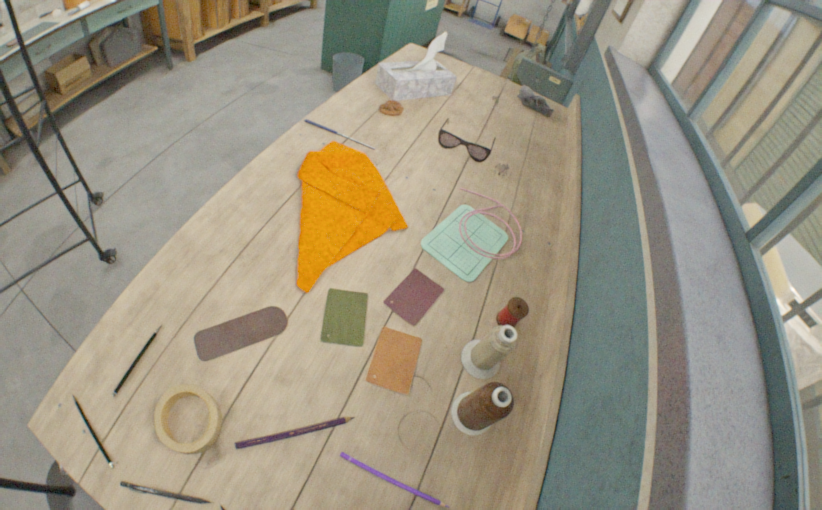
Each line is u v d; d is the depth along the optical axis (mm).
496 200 829
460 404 504
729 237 387
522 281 699
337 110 919
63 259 1279
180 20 2208
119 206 1541
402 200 760
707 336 263
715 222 397
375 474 435
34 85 860
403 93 999
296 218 671
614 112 770
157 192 1652
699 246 346
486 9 4745
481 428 481
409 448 472
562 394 494
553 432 450
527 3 4433
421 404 515
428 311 614
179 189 1697
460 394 537
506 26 4357
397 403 509
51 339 1060
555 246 782
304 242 624
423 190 793
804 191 263
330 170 761
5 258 1158
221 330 507
